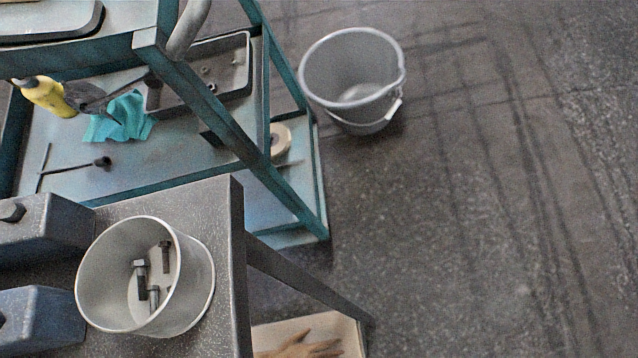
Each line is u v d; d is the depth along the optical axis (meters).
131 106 0.733
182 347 0.282
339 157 1.299
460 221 1.221
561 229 1.208
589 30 1.473
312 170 1.026
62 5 0.445
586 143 1.303
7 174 0.701
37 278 0.301
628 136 1.312
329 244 1.205
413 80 1.395
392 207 1.239
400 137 1.318
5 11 0.442
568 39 1.456
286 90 1.397
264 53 0.764
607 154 1.290
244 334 0.300
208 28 1.524
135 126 0.733
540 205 1.234
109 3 0.446
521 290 1.152
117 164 0.717
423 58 1.428
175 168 0.709
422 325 1.126
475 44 1.448
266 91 0.743
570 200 1.238
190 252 0.271
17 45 0.424
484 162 1.283
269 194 1.041
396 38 1.465
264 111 0.715
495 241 1.199
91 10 0.425
